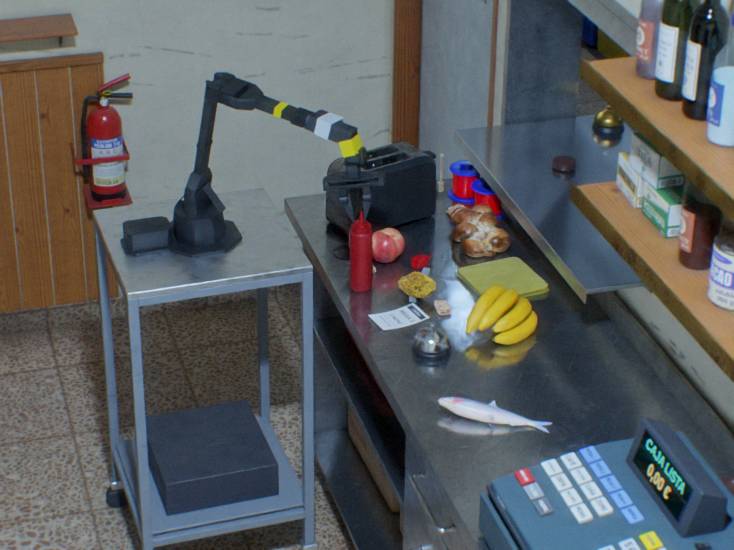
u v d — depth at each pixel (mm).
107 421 5215
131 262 4151
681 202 3332
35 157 5418
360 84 5627
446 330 3942
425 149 5623
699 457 3202
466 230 4263
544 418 3619
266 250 4210
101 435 5147
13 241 5532
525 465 3466
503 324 3867
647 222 3421
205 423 4634
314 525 4759
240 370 5480
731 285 3081
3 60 5248
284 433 5162
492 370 3789
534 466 3221
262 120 5588
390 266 4217
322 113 4000
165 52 5384
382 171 4011
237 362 5523
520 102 4573
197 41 5397
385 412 4325
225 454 4504
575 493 3123
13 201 5467
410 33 5508
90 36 5290
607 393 3708
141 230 4184
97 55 5306
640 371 3789
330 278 4160
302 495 4483
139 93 5424
